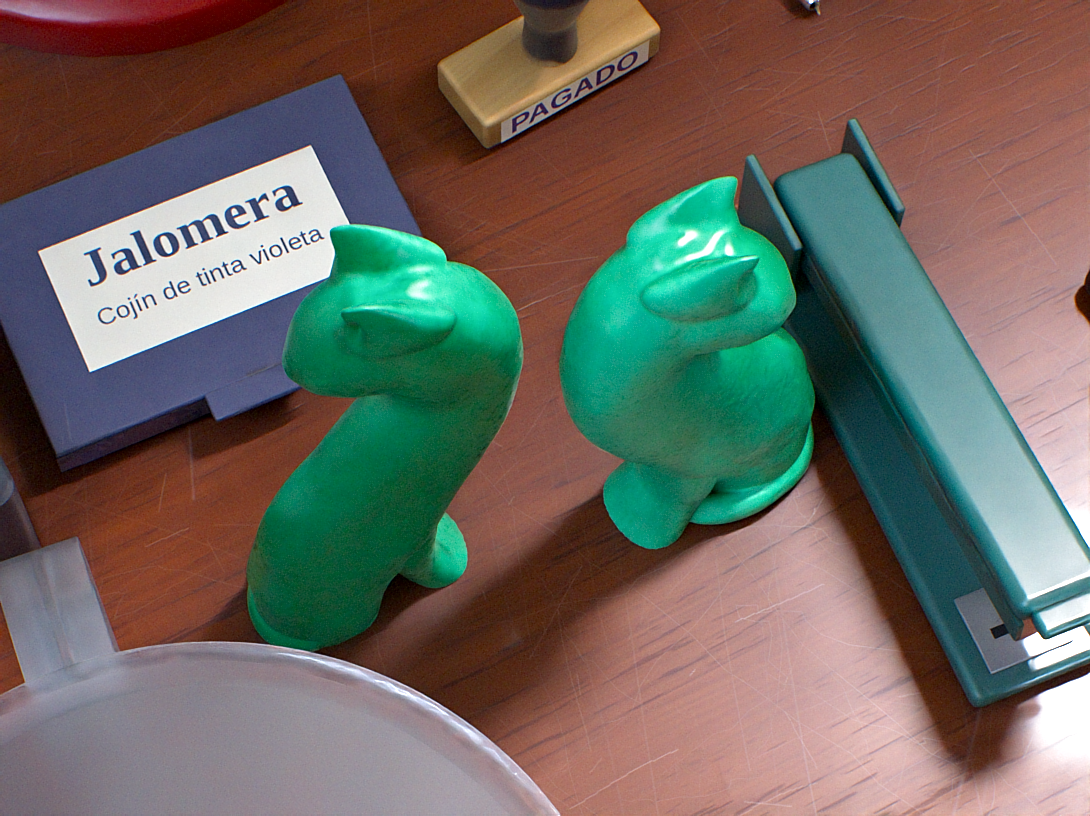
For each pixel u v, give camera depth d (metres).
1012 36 0.712
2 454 0.661
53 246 0.666
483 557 0.650
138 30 0.698
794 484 0.653
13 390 0.668
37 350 0.655
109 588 0.647
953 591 0.639
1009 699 0.637
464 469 0.593
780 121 0.701
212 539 0.652
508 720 0.634
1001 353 0.674
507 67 0.688
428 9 0.714
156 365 0.653
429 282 0.530
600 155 0.696
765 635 0.643
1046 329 0.676
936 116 0.702
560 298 0.679
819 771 0.629
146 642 0.641
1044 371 0.672
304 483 0.587
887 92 0.705
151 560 0.650
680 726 0.633
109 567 0.649
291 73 0.706
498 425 0.585
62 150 0.696
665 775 0.629
